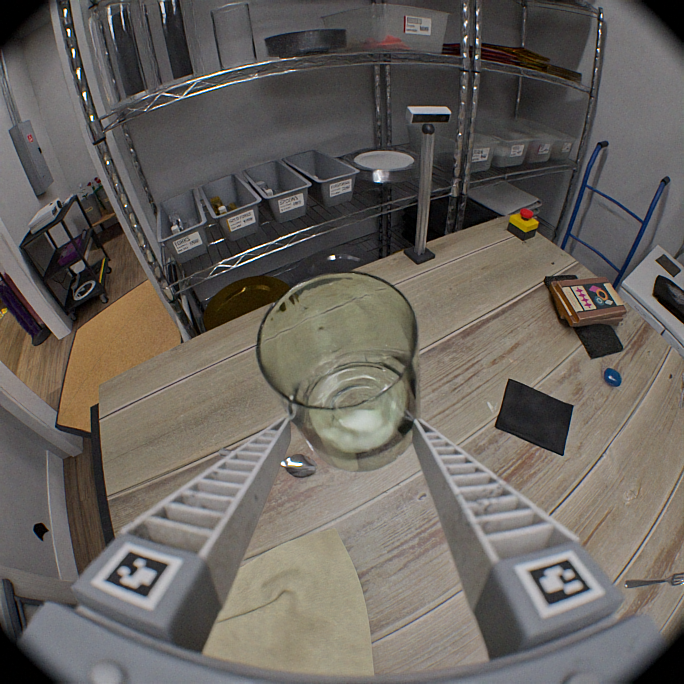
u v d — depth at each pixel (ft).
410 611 1.080
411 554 1.266
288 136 3.236
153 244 3.227
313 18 2.268
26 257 5.033
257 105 2.801
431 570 1.202
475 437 1.620
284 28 2.251
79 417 3.737
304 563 1.267
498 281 2.400
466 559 0.222
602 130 3.180
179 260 2.311
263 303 3.677
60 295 6.715
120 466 1.593
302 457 1.614
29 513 2.819
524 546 0.203
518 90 3.885
